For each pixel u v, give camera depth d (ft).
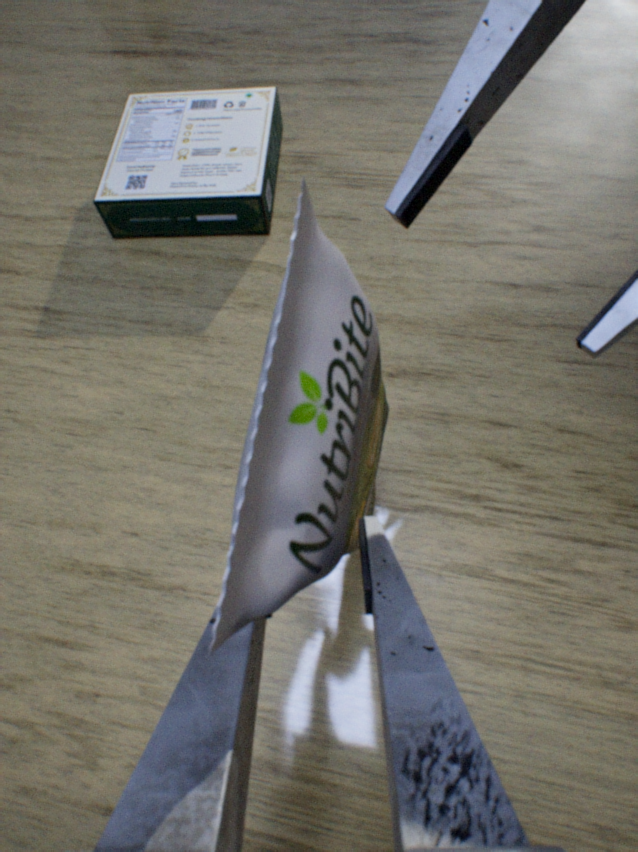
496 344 1.200
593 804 0.820
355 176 1.480
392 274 1.314
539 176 1.419
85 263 1.420
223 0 1.948
